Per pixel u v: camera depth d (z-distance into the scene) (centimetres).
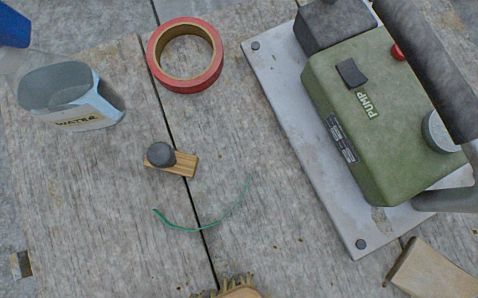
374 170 27.6
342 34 30.7
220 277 33.3
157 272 33.6
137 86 37.8
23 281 107.5
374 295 32.5
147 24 126.3
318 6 31.4
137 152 36.2
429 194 28.8
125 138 36.6
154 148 28.7
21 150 36.7
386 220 31.7
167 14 127.0
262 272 33.3
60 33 127.0
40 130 37.1
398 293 32.4
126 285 33.4
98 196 35.3
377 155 27.6
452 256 32.9
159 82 37.2
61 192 35.5
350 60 29.0
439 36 38.3
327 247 33.6
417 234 33.6
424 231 33.6
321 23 31.0
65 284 33.5
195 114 37.0
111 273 33.6
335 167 32.9
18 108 37.8
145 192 35.3
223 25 39.1
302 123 33.9
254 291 25.9
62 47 125.6
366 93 28.8
